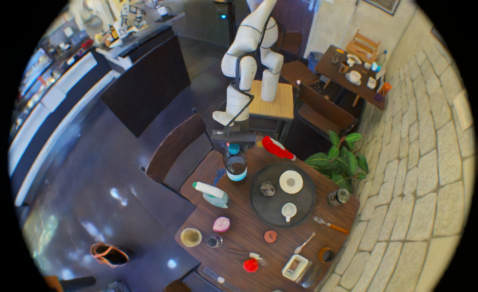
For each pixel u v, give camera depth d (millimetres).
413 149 548
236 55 436
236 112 513
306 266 630
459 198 198
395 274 297
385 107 1132
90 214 1401
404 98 805
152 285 1142
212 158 1188
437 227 239
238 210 755
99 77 1862
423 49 603
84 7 2437
